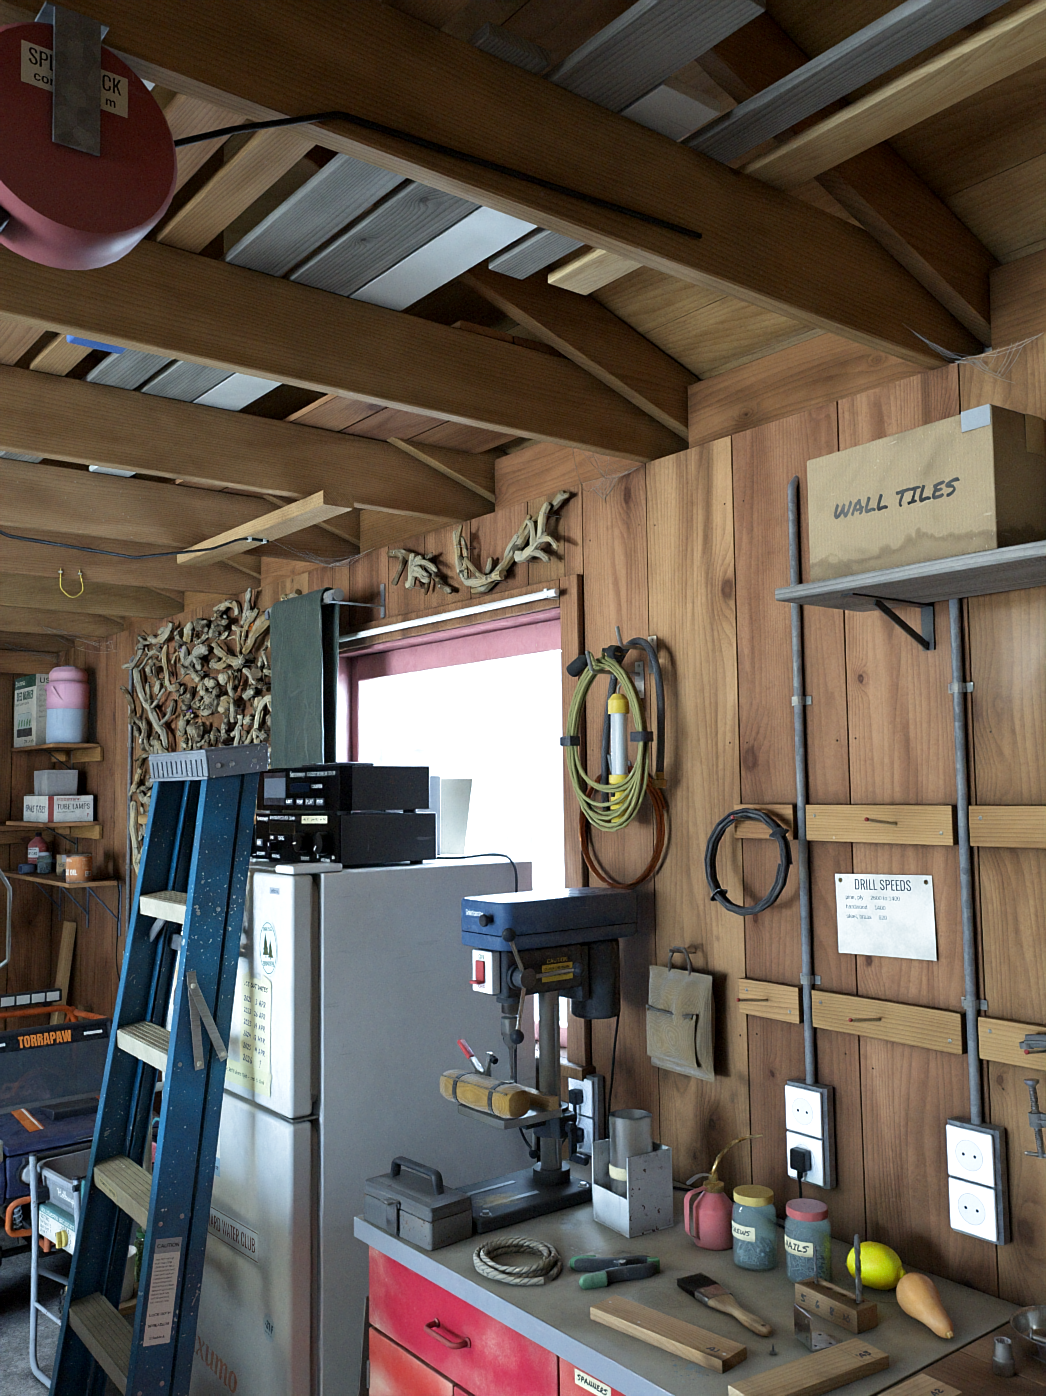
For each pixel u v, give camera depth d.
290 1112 2.459
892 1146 2.150
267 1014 2.548
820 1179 2.225
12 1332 3.936
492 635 3.288
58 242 1.138
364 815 2.695
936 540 1.820
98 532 3.414
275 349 2.122
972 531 1.769
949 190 2.043
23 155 1.100
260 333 2.106
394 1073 2.615
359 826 2.685
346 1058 2.544
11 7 1.130
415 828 2.778
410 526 3.667
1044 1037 1.881
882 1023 2.150
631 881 2.661
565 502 2.955
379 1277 2.341
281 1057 2.493
